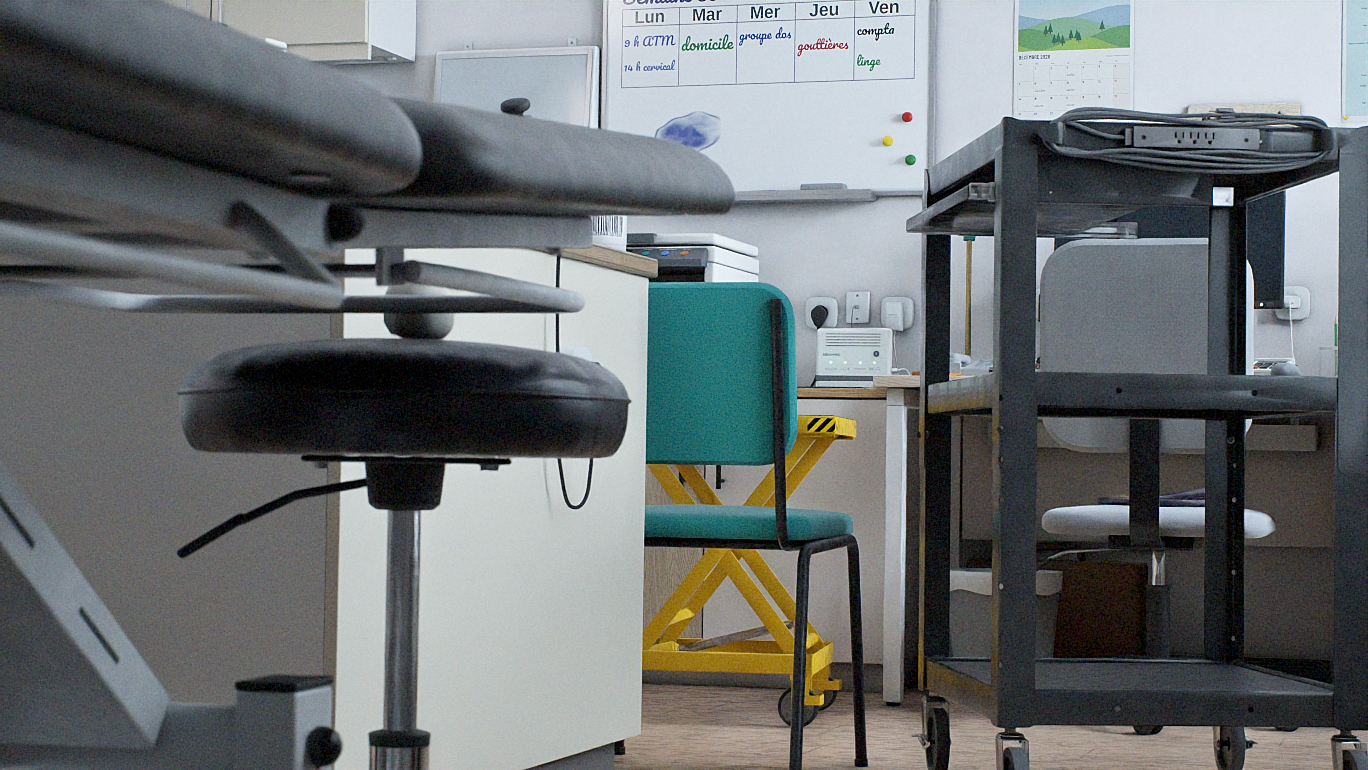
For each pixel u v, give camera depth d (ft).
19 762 5.370
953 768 14.654
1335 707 12.454
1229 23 20.351
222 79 3.451
